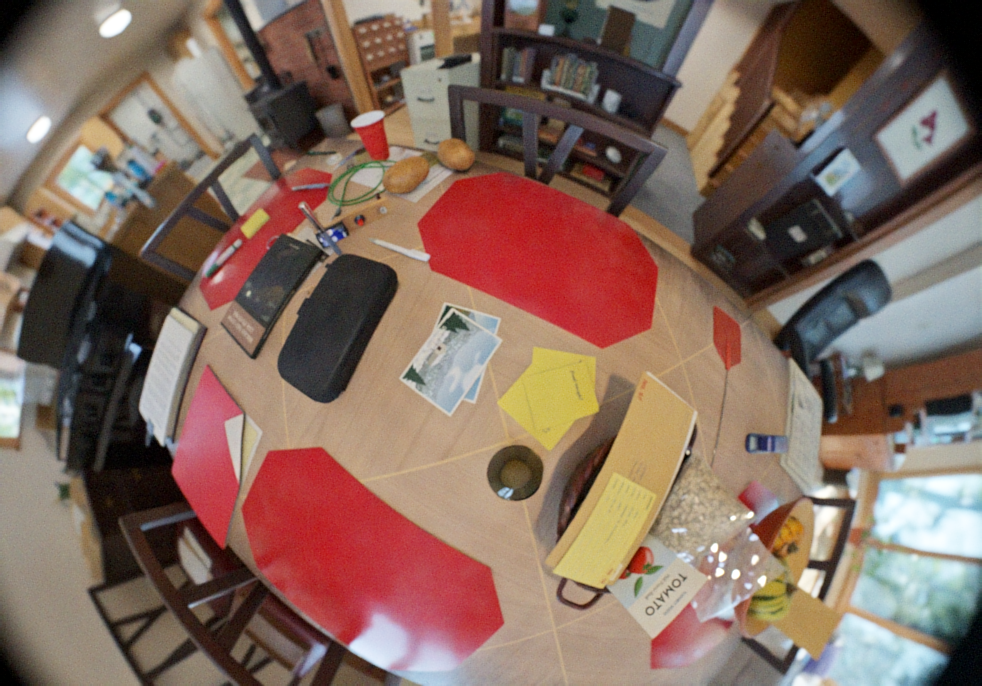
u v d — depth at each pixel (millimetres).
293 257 333
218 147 1942
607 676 146
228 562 414
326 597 199
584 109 1017
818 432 234
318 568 213
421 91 924
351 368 280
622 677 140
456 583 219
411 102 1019
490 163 1480
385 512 245
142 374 338
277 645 290
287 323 316
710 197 1186
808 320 526
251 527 220
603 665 157
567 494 213
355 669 471
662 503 181
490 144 1436
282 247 342
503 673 165
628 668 147
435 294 328
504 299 323
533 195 386
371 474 260
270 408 278
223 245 375
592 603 155
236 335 293
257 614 309
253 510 229
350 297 285
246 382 288
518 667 169
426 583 217
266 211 396
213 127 1364
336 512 241
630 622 185
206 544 399
